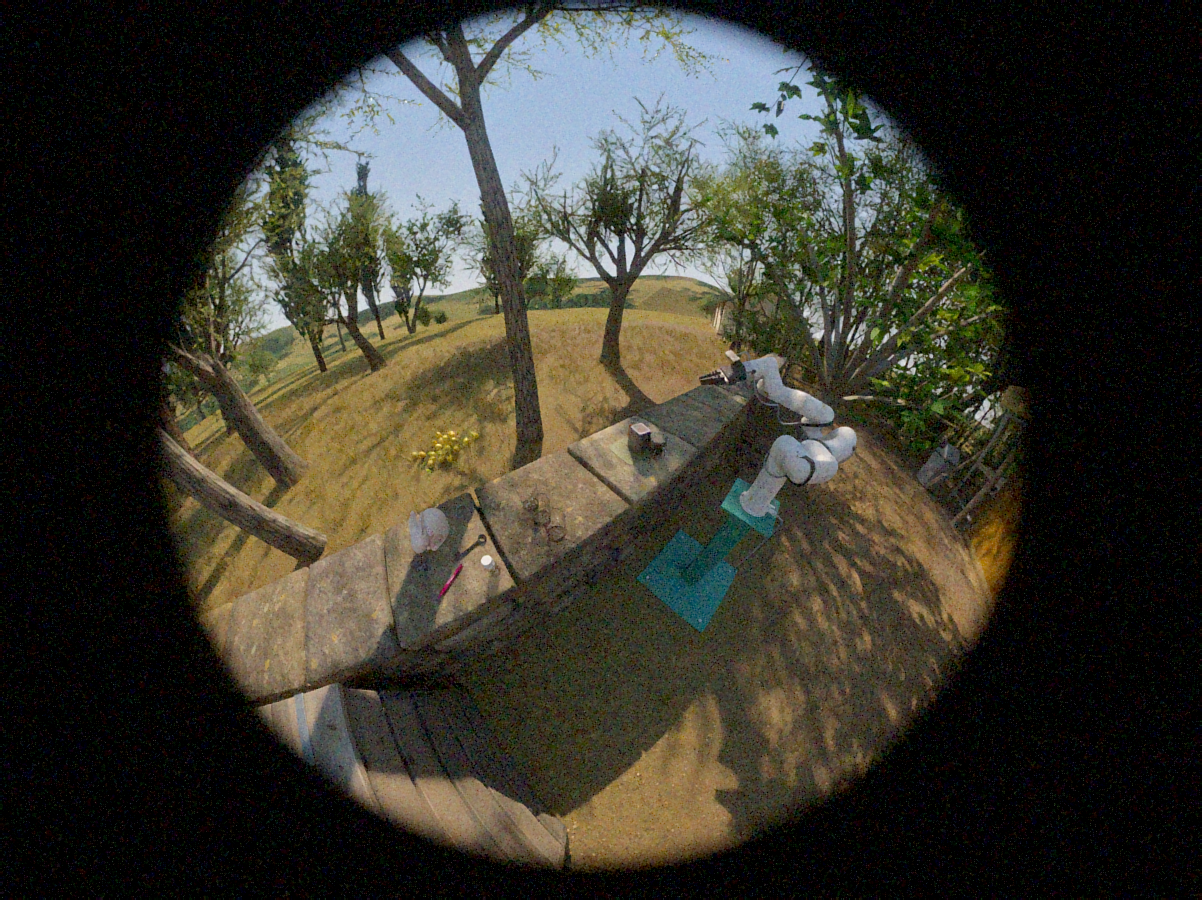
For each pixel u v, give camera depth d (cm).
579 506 76.7
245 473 111.9
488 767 25.5
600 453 101.6
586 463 97.0
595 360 459.8
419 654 42.3
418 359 524.3
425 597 44.2
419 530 50.9
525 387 183.9
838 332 125.5
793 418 300.0
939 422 165.4
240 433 70.8
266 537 49.2
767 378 64.4
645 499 83.9
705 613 94.8
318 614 27.7
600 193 266.8
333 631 26.4
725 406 150.5
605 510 75.5
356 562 45.8
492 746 36.8
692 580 107.9
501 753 36.1
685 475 119.2
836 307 126.5
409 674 42.2
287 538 64.1
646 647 83.4
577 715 56.0
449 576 51.0
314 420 234.3
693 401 153.7
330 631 26.0
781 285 122.6
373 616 34.9
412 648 34.1
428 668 48.3
